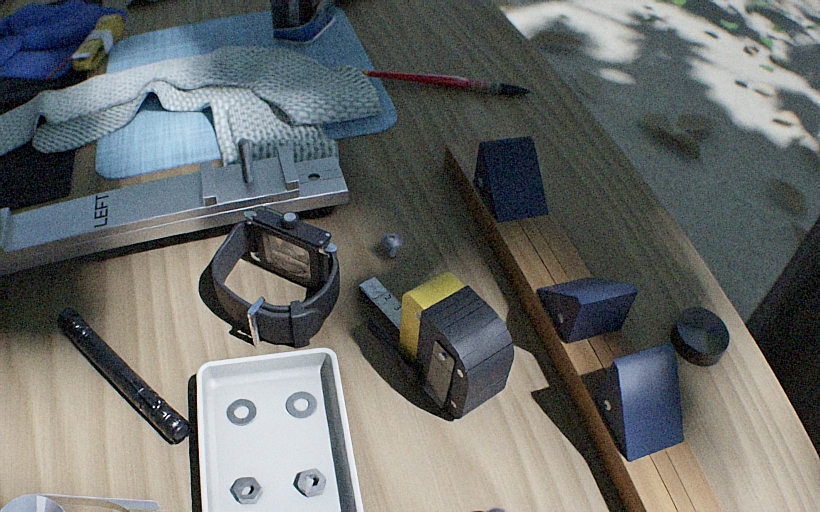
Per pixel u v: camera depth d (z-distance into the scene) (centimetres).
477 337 34.5
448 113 56.3
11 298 43.1
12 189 50.2
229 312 41.5
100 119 55.1
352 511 34.3
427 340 36.2
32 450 36.0
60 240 41.7
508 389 39.5
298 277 43.5
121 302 42.9
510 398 39.2
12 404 37.9
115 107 56.1
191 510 34.4
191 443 36.9
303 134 52.5
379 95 57.4
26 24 65.1
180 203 43.5
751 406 38.9
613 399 34.5
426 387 38.2
